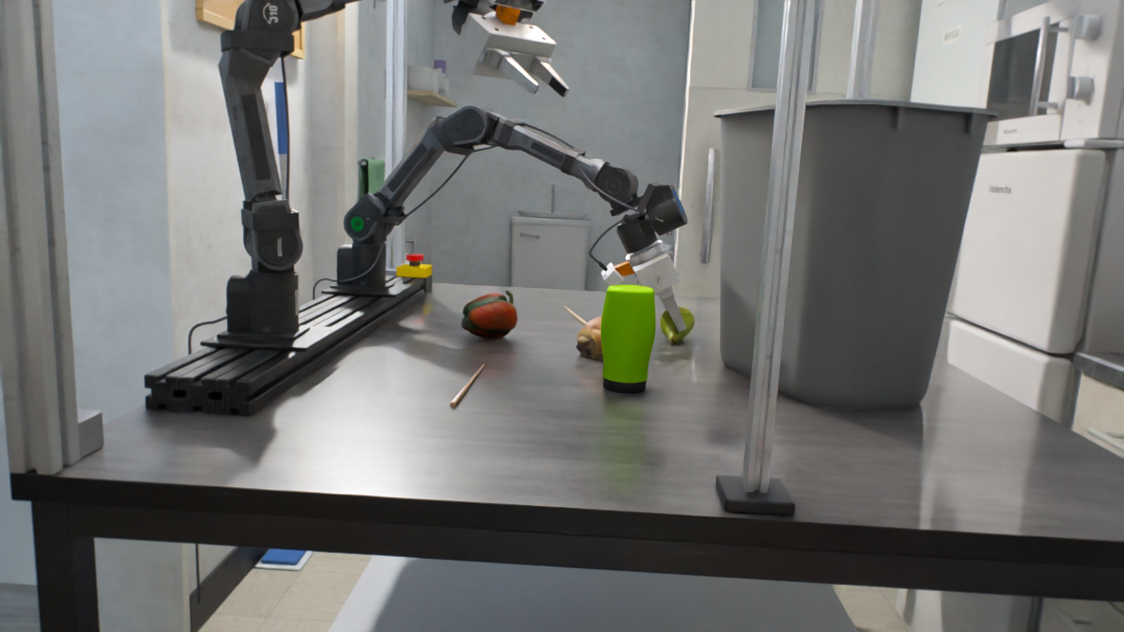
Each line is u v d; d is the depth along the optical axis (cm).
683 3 416.6
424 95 352.5
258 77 101.9
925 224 100.1
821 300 101.6
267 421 89.0
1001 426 100.7
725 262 121.9
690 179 243.0
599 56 422.5
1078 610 137.9
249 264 208.5
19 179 66.9
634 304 105.1
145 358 171.9
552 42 115.7
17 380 70.1
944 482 80.5
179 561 179.9
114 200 166.2
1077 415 141.1
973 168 100.9
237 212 199.9
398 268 184.0
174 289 170.3
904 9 232.6
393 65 187.9
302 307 135.6
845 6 233.0
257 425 87.5
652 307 106.6
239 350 103.5
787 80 66.1
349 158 254.0
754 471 72.0
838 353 102.1
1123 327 142.5
